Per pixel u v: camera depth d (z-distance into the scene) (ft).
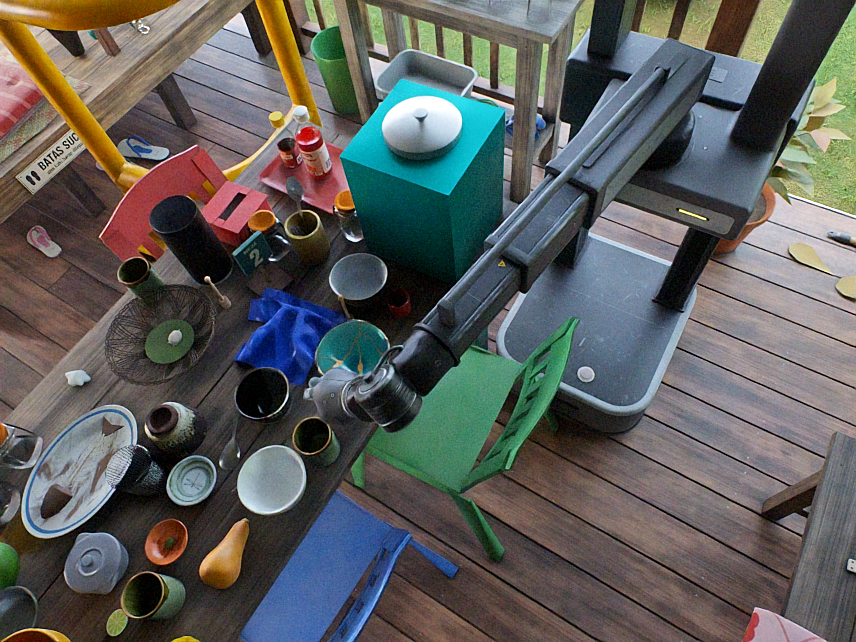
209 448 3.848
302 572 4.421
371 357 3.995
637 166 3.199
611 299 5.924
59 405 4.109
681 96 3.146
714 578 5.369
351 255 4.227
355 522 4.549
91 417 3.962
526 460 6.053
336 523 4.571
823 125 7.832
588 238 6.270
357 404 2.678
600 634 5.239
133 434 3.866
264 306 4.270
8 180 6.932
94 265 7.859
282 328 4.157
